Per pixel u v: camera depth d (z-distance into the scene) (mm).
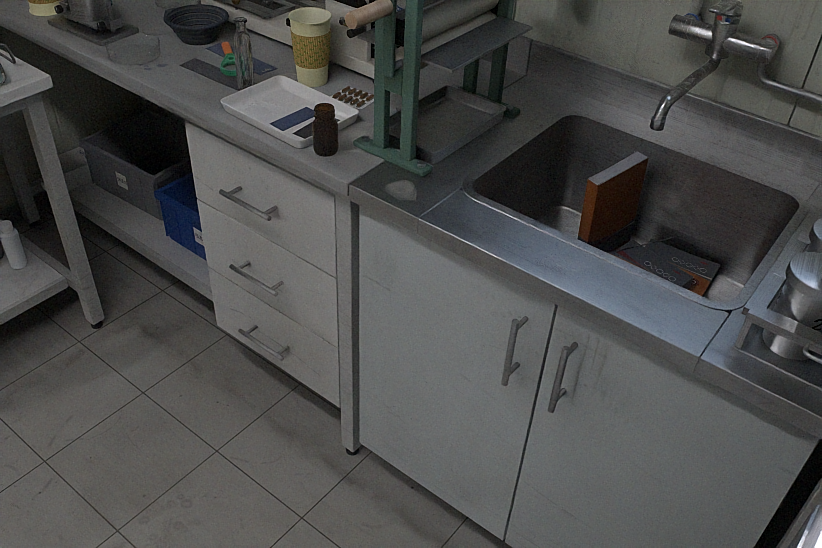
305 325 1777
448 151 1453
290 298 1760
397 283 1462
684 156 1502
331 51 1713
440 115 1579
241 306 1930
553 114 1608
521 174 1545
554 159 1646
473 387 1472
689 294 1175
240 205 1617
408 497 1871
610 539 1436
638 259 1510
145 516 1800
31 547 1725
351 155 1451
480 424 1516
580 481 1408
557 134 1608
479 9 1420
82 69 2602
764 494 1148
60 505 1812
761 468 1128
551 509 1507
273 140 1482
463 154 1470
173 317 2321
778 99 1458
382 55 1305
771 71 1441
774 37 1376
